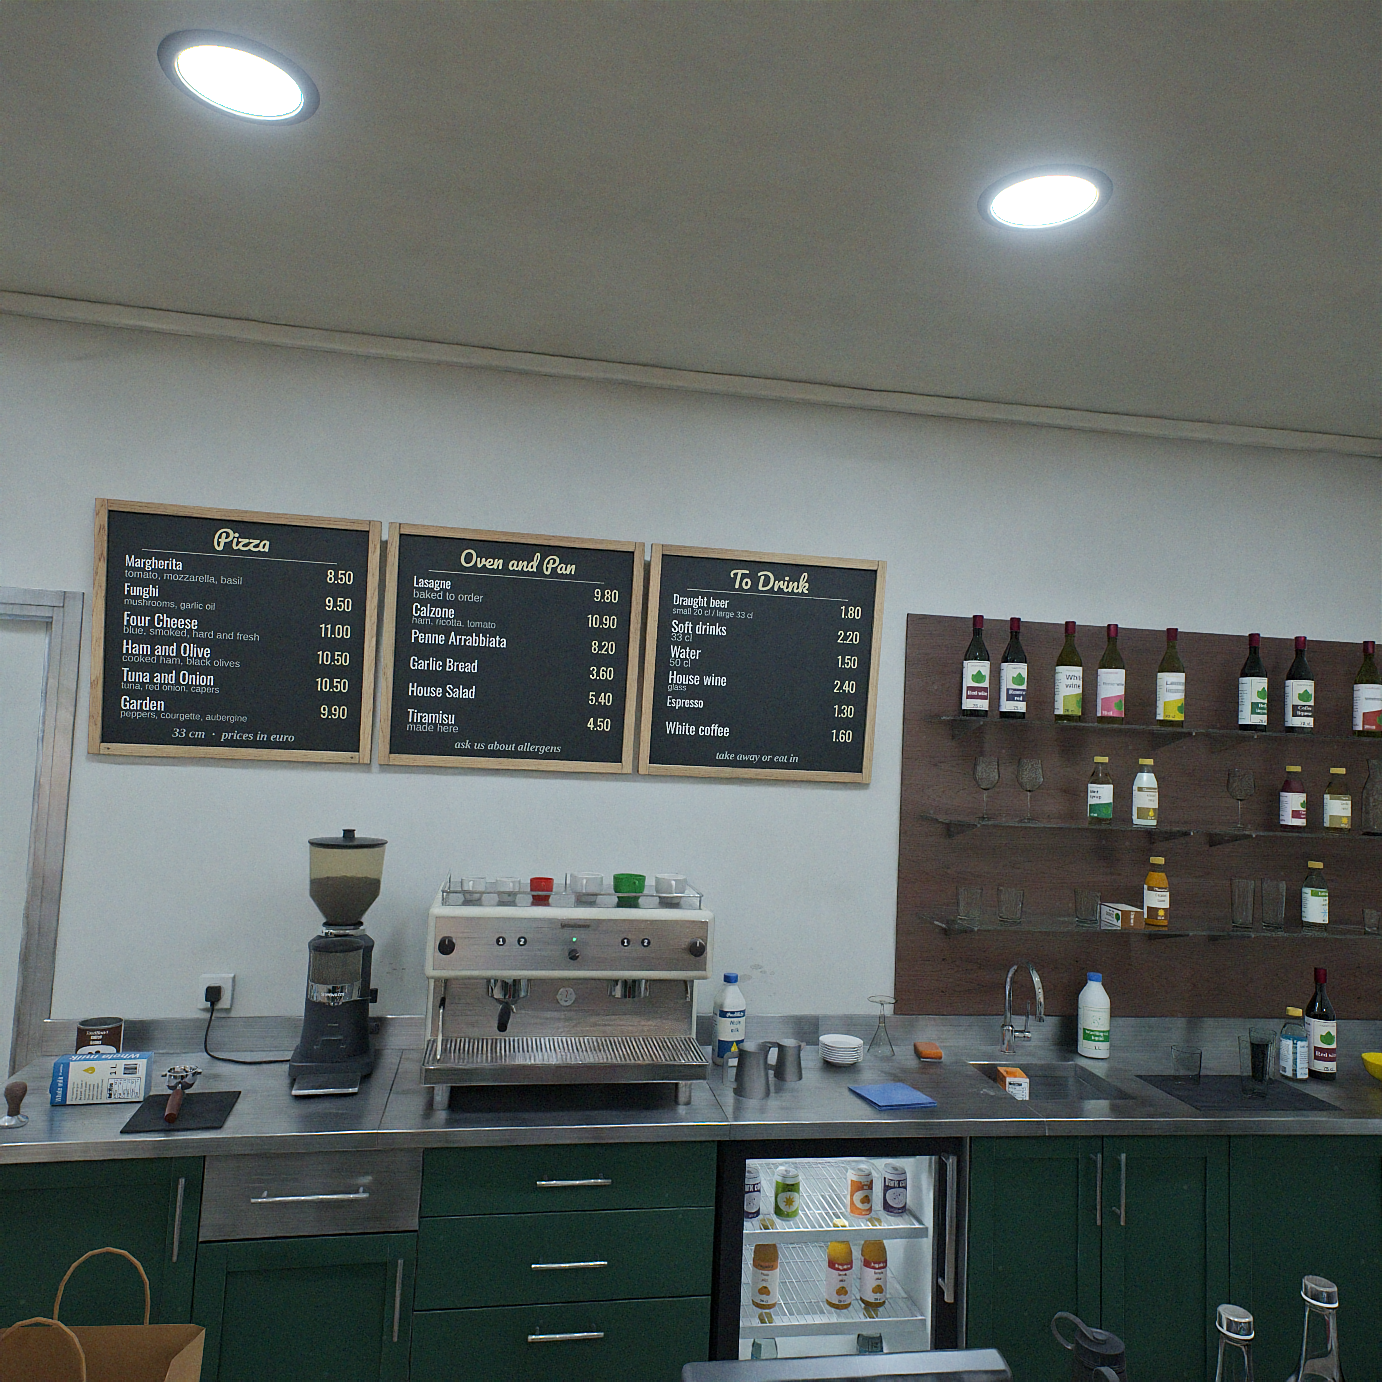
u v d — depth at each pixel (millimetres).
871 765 3237
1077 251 2338
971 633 3320
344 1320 2380
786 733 3194
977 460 3372
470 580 3007
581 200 2207
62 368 2912
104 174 2216
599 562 3065
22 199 2347
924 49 1695
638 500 3175
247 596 2910
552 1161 2464
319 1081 2615
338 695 2967
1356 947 3510
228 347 2988
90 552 2905
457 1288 2417
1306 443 3523
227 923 2929
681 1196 2513
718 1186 2609
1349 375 3019
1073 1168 2696
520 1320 2438
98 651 2847
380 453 3049
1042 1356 2661
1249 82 1754
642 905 2681
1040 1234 2673
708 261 2455
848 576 3195
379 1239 2392
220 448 2974
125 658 2868
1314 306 2579
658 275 2540
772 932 3196
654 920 2610
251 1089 2607
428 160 2085
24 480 2884
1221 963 3424
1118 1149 2711
